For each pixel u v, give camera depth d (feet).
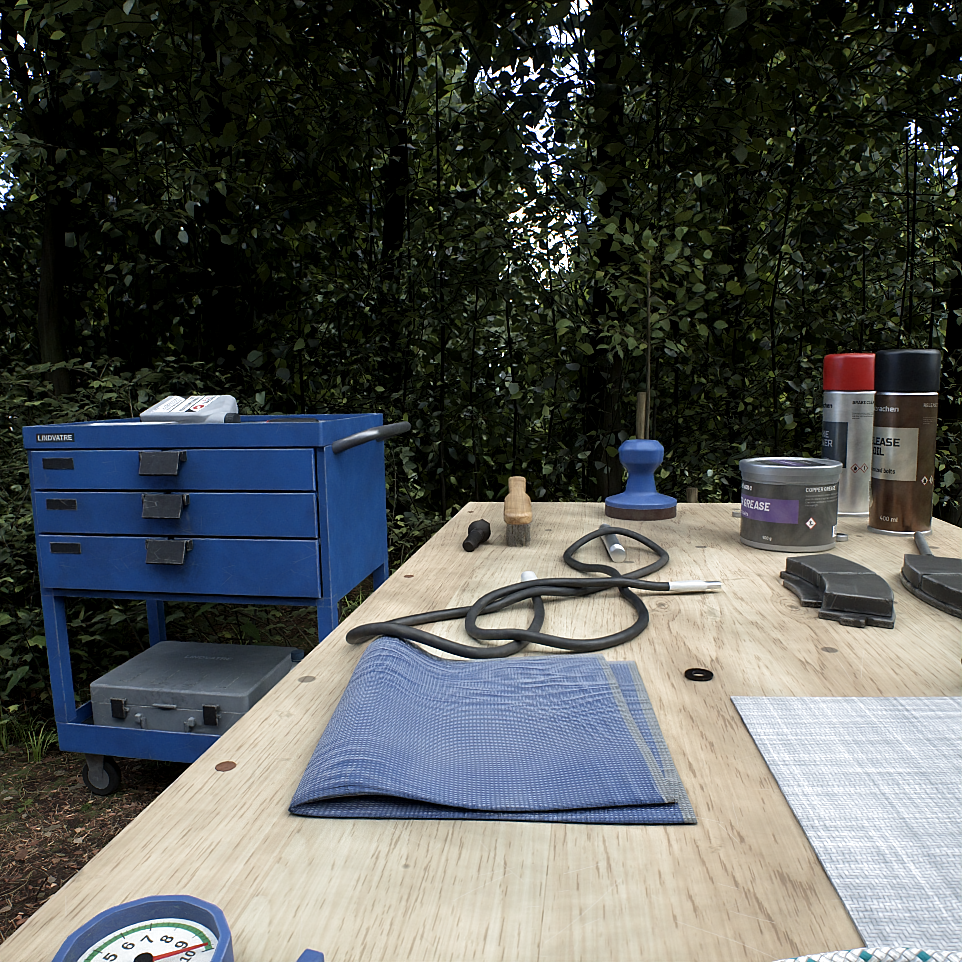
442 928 0.737
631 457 3.020
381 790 0.939
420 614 1.720
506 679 1.328
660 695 1.300
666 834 0.890
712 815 0.927
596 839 0.884
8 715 6.581
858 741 1.096
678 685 1.341
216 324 12.435
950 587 1.700
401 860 0.851
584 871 0.824
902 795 0.943
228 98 9.234
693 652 1.506
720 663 1.442
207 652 6.502
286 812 0.952
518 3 10.475
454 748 1.083
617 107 11.701
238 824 0.924
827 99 12.007
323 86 11.075
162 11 8.288
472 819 0.933
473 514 3.195
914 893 0.753
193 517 5.219
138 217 10.049
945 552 2.310
